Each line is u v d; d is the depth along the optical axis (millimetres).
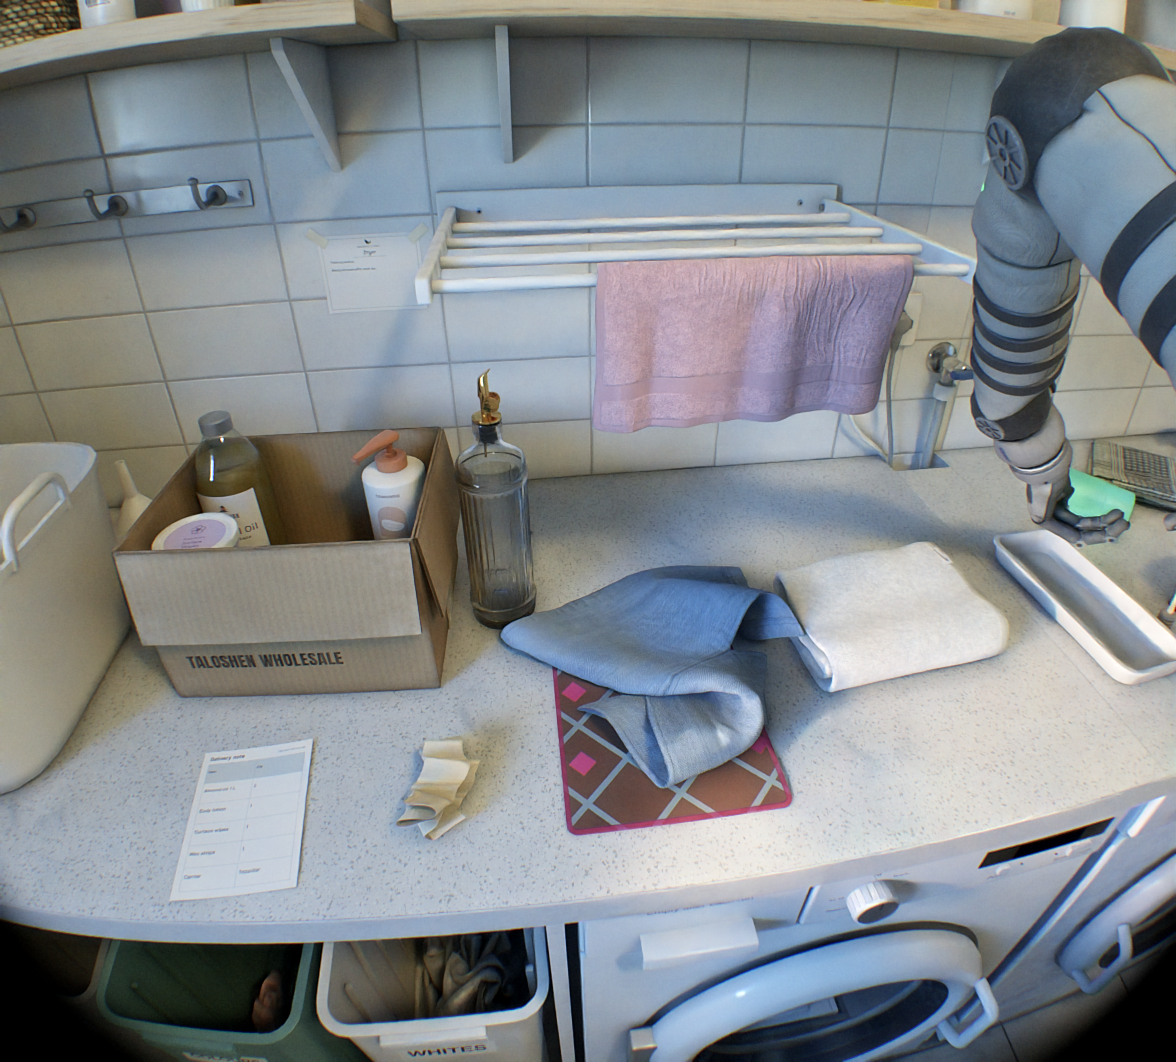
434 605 670
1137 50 294
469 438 982
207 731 622
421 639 640
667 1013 699
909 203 886
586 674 673
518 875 508
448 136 783
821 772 585
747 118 811
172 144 743
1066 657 689
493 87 762
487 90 763
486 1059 827
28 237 765
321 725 634
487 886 500
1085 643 690
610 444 1016
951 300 965
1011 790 555
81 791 552
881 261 559
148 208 771
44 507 739
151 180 759
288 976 1052
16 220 750
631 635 723
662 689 632
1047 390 626
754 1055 833
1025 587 785
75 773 568
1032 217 391
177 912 466
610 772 588
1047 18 785
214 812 545
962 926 723
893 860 524
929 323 979
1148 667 663
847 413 615
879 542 882
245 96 731
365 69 735
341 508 811
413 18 518
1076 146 302
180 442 930
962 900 668
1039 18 785
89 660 642
